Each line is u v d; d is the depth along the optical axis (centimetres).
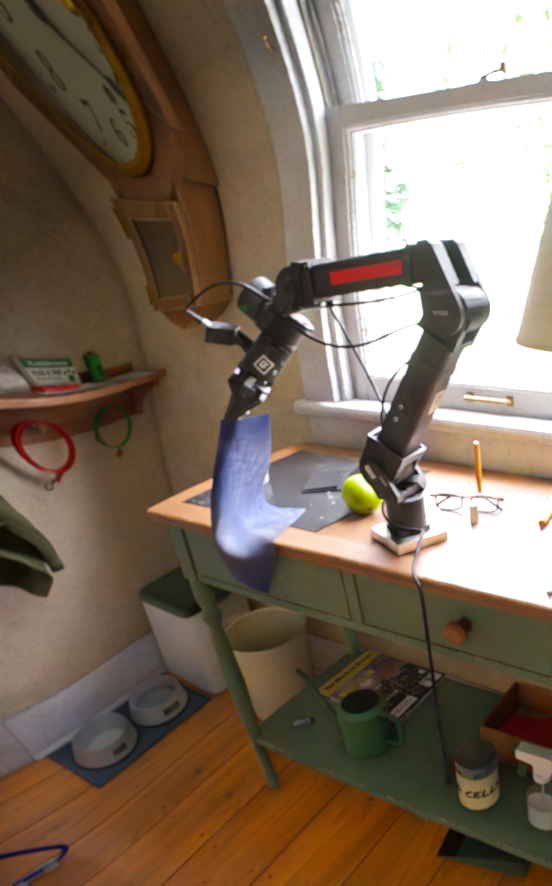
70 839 131.6
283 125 107.2
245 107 111.0
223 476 91.2
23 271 136.3
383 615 96.8
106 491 161.1
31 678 150.2
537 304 77.2
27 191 137.4
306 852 134.0
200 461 170.6
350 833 139.2
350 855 133.9
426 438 129.7
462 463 128.8
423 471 123.3
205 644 173.5
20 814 138.9
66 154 137.1
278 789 150.4
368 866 131.5
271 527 99.3
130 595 176.6
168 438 173.0
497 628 87.2
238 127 113.6
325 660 186.9
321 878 128.0
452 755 136.0
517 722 137.1
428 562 88.5
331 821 142.2
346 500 101.3
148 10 112.2
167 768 154.3
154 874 123.7
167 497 183.2
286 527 99.0
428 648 89.0
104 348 150.0
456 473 122.6
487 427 118.8
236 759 159.0
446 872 130.6
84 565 158.7
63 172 140.2
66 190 141.5
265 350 83.2
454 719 146.3
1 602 141.5
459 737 140.9
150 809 140.5
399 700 150.7
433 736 141.3
